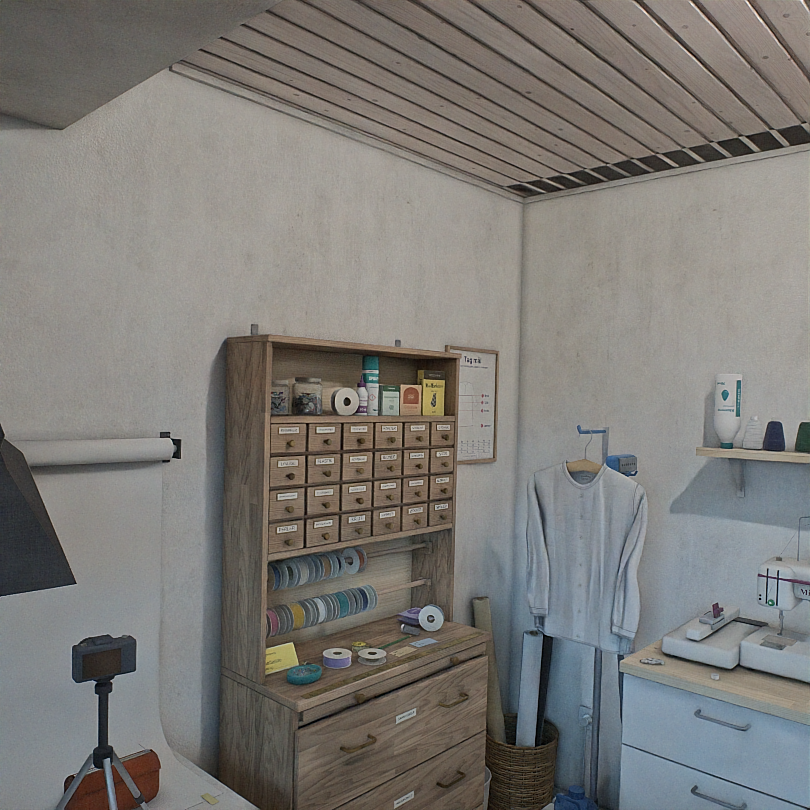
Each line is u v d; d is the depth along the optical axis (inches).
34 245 64.06
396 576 99.00
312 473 78.42
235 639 76.91
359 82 76.86
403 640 88.69
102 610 68.32
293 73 75.01
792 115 81.84
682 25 63.10
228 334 79.22
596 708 98.88
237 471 76.86
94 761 52.84
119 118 69.44
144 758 62.58
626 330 107.66
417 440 90.81
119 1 43.46
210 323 77.53
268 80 76.83
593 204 111.51
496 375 115.18
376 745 77.88
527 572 100.64
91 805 58.46
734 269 97.03
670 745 77.72
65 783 59.10
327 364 88.90
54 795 62.56
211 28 46.65
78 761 65.87
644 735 79.75
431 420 92.62
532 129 89.02
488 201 113.33
